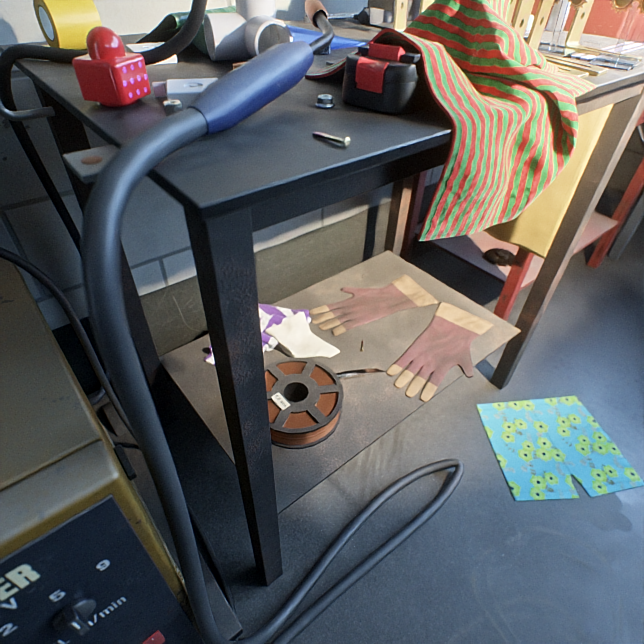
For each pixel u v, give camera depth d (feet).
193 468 3.446
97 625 1.395
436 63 1.324
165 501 1.323
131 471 2.029
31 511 1.019
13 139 2.366
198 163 1.021
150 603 1.546
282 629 2.662
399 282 4.112
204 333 4.065
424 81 1.341
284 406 2.788
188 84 1.373
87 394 3.587
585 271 5.681
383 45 1.310
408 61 1.298
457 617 2.733
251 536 2.475
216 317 1.288
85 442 1.163
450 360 3.366
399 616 2.729
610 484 3.424
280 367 3.066
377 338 3.551
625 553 3.048
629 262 5.871
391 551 2.977
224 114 1.122
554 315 4.989
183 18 1.854
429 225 1.498
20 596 1.085
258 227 1.181
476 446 3.664
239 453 1.815
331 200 1.305
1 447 1.142
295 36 2.296
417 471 3.398
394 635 2.654
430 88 1.291
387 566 2.945
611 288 5.413
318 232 4.319
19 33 2.155
